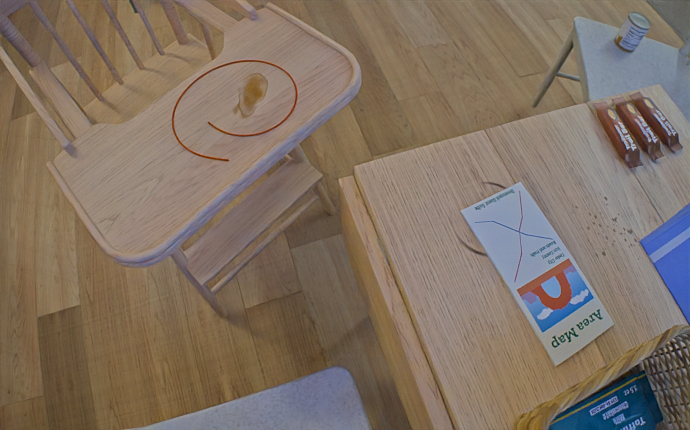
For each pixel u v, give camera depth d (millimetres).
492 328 461
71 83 1604
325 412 677
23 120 1517
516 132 584
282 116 588
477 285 484
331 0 1824
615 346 448
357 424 669
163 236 503
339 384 699
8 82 1624
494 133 582
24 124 1507
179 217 515
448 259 498
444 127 1504
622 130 568
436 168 554
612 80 1040
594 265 495
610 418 391
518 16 1813
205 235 964
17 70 559
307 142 1464
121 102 842
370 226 541
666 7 1965
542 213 522
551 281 482
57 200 1348
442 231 514
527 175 552
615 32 1139
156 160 553
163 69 884
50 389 1058
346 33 1720
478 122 1518
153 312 1185
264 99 602
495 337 456
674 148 571
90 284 1216
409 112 1531
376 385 1111
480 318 466
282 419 670
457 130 1499
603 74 1048
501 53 1690
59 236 1286
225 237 963
